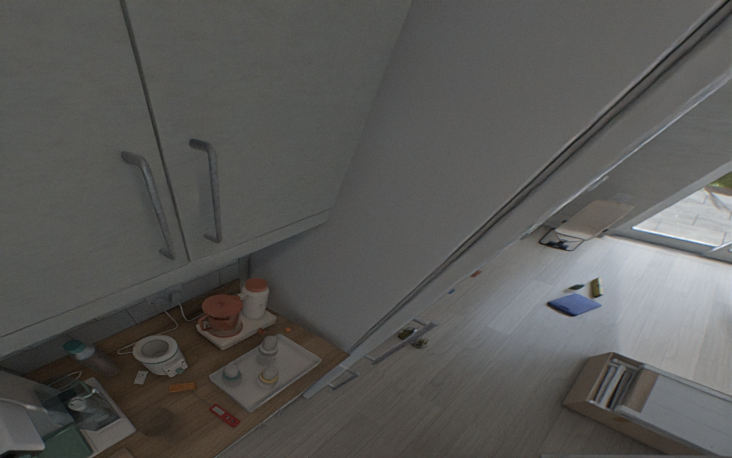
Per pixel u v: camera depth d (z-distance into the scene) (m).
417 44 0.331
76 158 0.216
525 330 2.020
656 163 2.381
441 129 0.371
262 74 0.251
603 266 2.562
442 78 0.337
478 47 0.302
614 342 1.928
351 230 0.581
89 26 0.167
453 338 1.977
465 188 0.399
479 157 0.365
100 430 0.669
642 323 2.050
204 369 0.828
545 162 0.329
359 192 0.511
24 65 0.164
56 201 0.231
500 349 1.901
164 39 0.192
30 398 0.555
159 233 0.323
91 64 0.180
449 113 0.355
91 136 0.210
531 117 0.312
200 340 0.910
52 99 0.182
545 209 0.358
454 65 0.323
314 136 0.351
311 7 0.232
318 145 0.368
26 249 0.247
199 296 0.941
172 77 0.212
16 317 0.296
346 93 0.327
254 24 0.217
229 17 0.204
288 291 0.919
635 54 0.247
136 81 0.201
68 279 0.298
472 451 1.435
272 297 1.024
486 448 1.444
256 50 0.233
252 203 0.379
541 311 2.157
